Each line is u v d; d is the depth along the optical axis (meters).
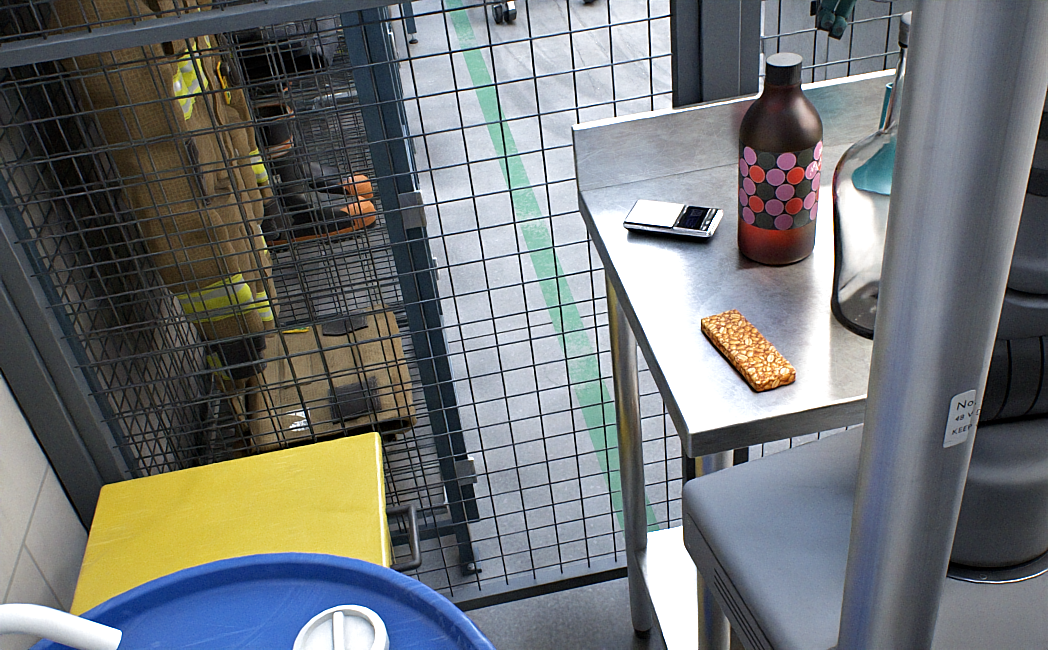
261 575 0.870
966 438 0.472
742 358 0.983
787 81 1.024
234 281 1.634
